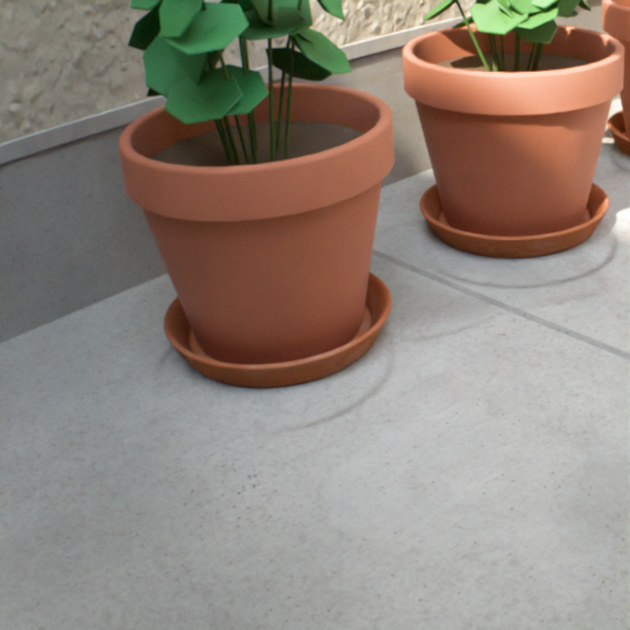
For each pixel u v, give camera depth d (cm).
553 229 90.5
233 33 56.0
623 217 98.4
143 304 79.2
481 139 83.7
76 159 74.1
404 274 86.0
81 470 58.6
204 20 57.1
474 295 83.4
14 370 68.6
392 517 57.0
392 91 101.3
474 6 81.1
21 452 59.6
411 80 84.6
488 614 50.2
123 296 80.3
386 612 49.9
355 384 70.0
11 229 70.6
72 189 74.5
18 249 71.6
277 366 67.0
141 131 68.1
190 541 53.7
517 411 67.7
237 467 60.4
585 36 94.9
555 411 67.9
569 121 84.4
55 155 72.4
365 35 96.1
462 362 73.2
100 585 49.5
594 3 124.8
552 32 84.9
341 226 66.4
